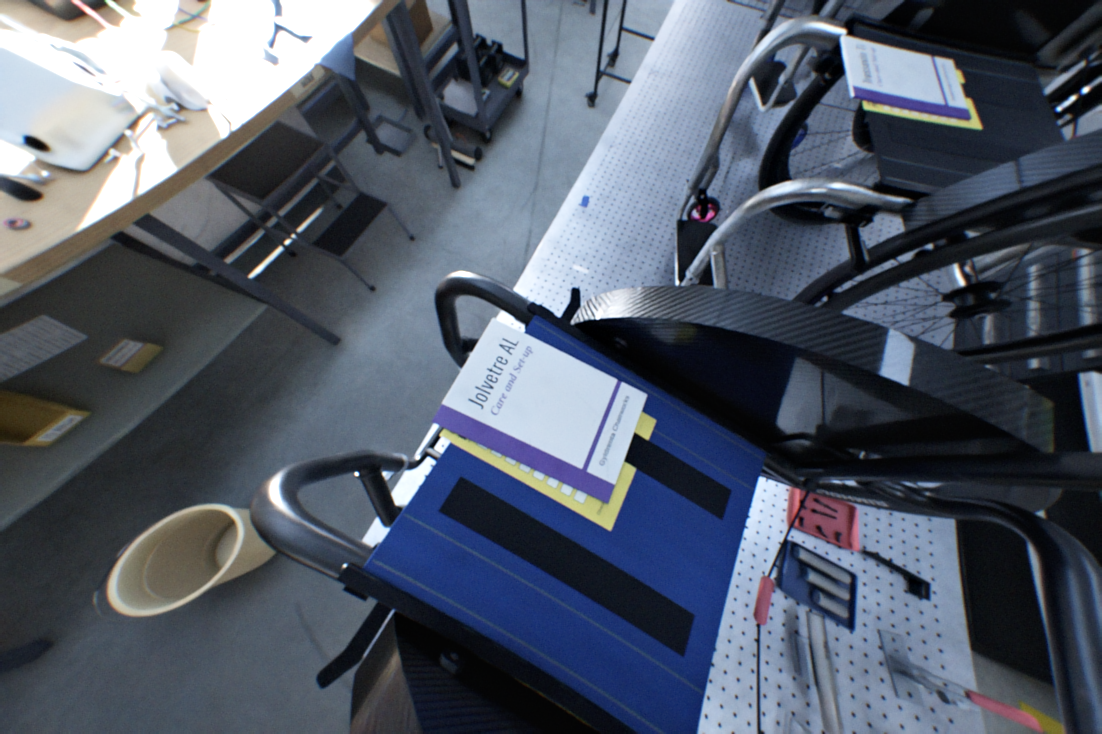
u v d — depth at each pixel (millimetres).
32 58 904
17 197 910
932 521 828
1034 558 1278
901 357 266
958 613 769
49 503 1455
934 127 604
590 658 328
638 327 364
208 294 1342
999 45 716
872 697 706
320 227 1985
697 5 1508
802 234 1120
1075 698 242
